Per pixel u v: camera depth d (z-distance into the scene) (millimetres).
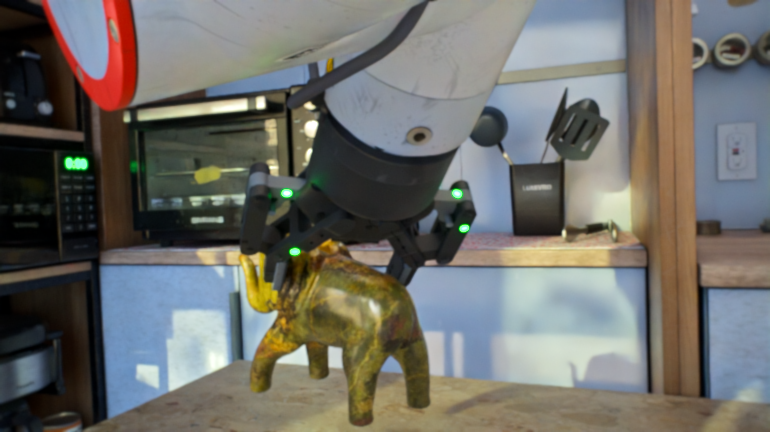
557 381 961
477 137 1207
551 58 1314
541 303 965
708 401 653
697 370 720
